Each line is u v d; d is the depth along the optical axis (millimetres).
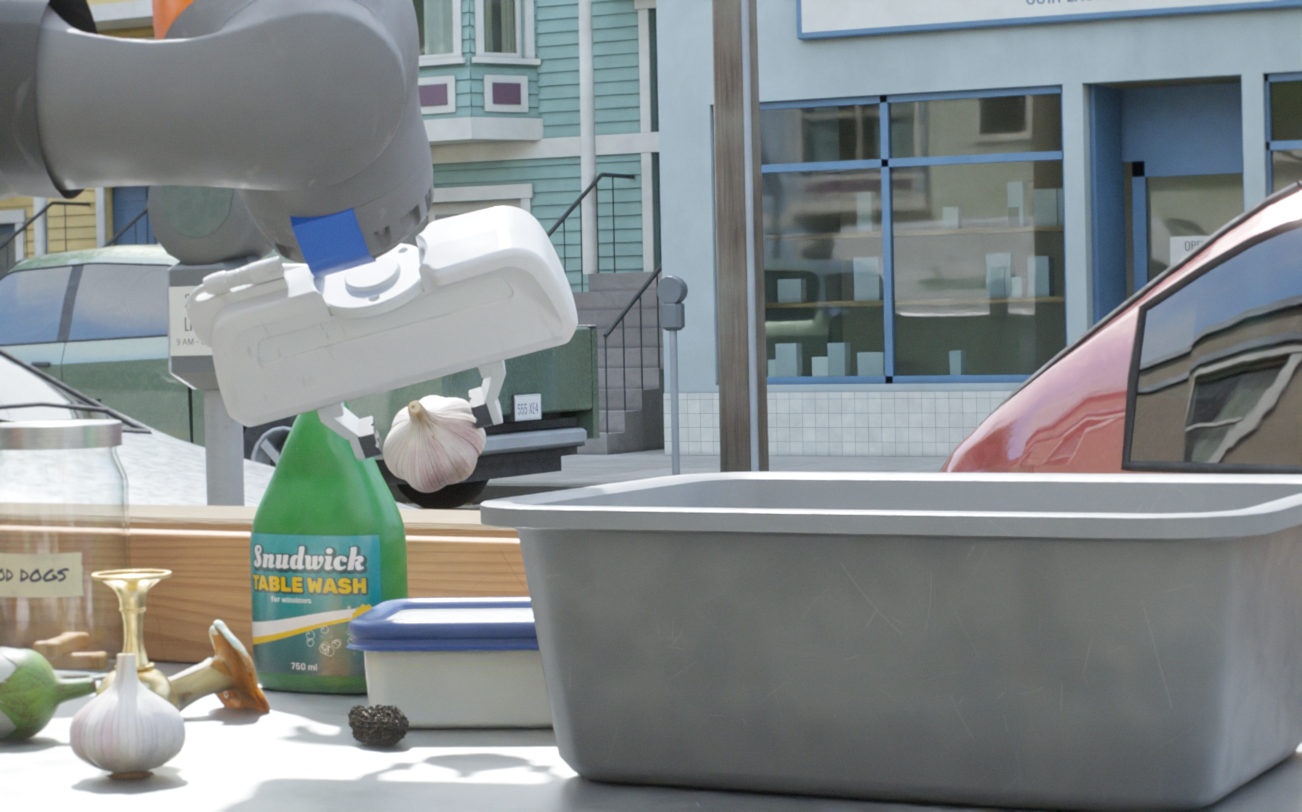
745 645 1294
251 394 1510
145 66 1314
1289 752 1357
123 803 1318
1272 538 1265
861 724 1273
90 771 1415
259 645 1720
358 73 1336
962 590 1240
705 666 1305
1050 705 1229
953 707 1250
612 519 1297
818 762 1286
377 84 1344
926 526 1225
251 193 1424
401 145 1418
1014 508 1490
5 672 1511
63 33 1317
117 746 1368
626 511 1293
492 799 1313
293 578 1699
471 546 1752
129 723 1369
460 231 1498
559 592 1335
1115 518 1185
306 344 1500
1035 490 1486
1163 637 1202
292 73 1322
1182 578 1198
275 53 1318
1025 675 1232
